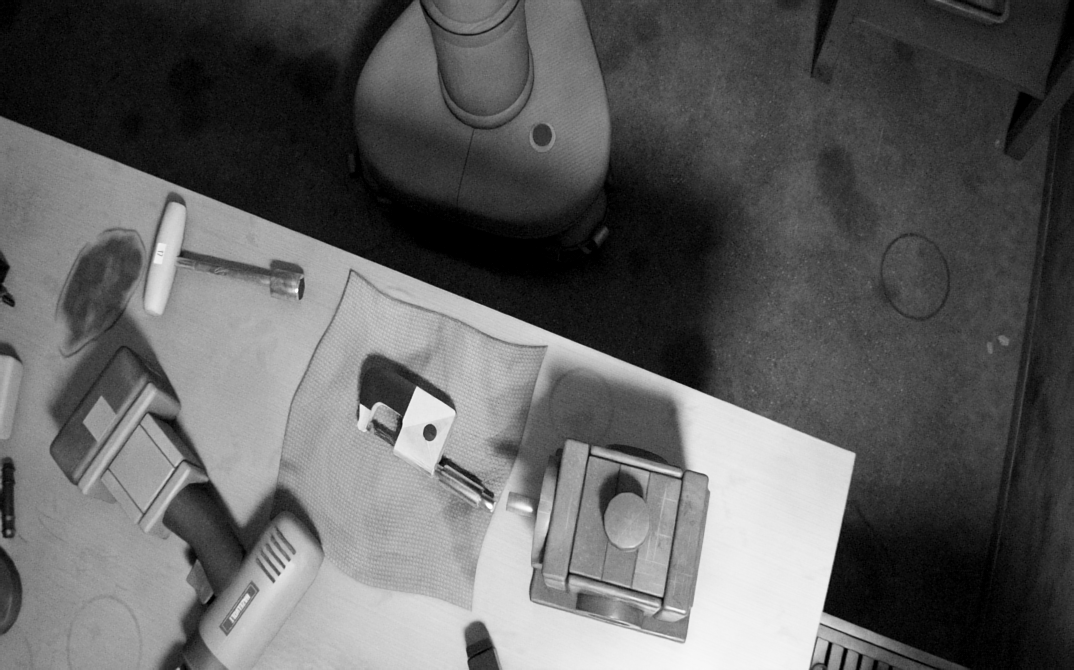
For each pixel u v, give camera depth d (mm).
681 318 1876
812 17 2002
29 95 2096
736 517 899
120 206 1014
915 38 1743
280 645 900
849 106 1952
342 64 2050
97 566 928
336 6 2083
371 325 963
